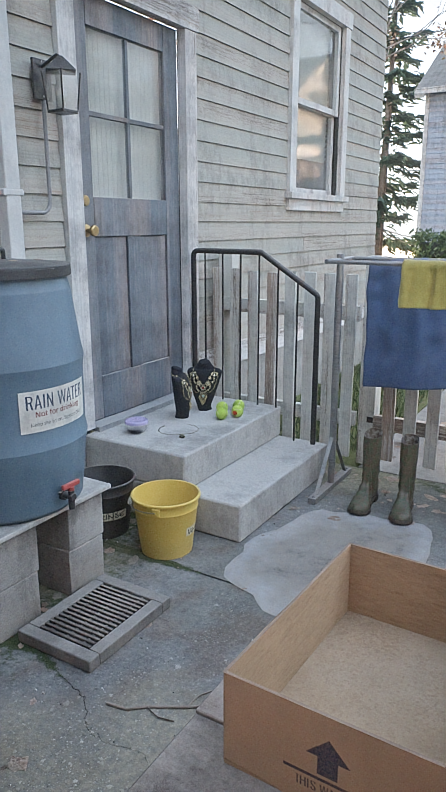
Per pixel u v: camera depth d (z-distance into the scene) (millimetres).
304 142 5335
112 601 2416
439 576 943
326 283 3717
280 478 3237
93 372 3359
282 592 2556
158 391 3869
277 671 842
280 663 846
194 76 3673
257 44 4259
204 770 741
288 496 3349
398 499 3220
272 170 4643
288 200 4891
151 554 2808
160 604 2401
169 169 3679
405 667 907
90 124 3194
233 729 733
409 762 616
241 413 3580
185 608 2453
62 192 2972
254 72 4262
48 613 2341
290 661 873
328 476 3552
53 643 2174
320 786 681
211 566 2753
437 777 603
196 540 2977
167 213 3717
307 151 5383
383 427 3731
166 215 3716
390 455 3747
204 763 751
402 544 2938
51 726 1879
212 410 3736
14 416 2104
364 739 638
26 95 2735
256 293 3961
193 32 3612
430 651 941
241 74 4145
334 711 826
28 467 2165
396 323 3328
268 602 2488
